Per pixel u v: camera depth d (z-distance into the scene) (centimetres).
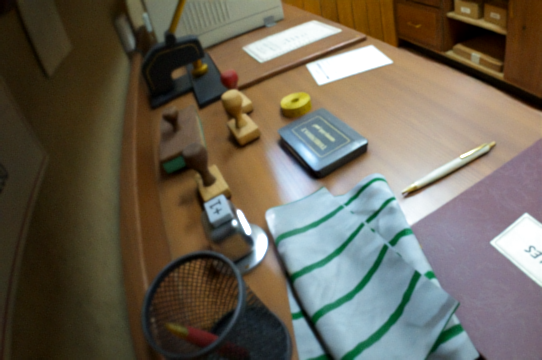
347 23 221.3
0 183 10.0
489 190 33.7
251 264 30.0
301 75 63.0
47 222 14.1
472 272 26.5
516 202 32.1
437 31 214.2
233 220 28.3
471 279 26.0
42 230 13.2
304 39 75.2
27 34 17.5
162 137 42.9
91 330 13.3
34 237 12.0
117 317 17.3
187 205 37.0
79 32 32.6
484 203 32.4
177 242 32.4
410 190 37.3
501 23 182.4
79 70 29.7
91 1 41.9
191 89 62.0
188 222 34.8
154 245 27.2
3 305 6.9
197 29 78.6
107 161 30.3
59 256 13.9
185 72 71.3
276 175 41.0
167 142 41.7
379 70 62.2
